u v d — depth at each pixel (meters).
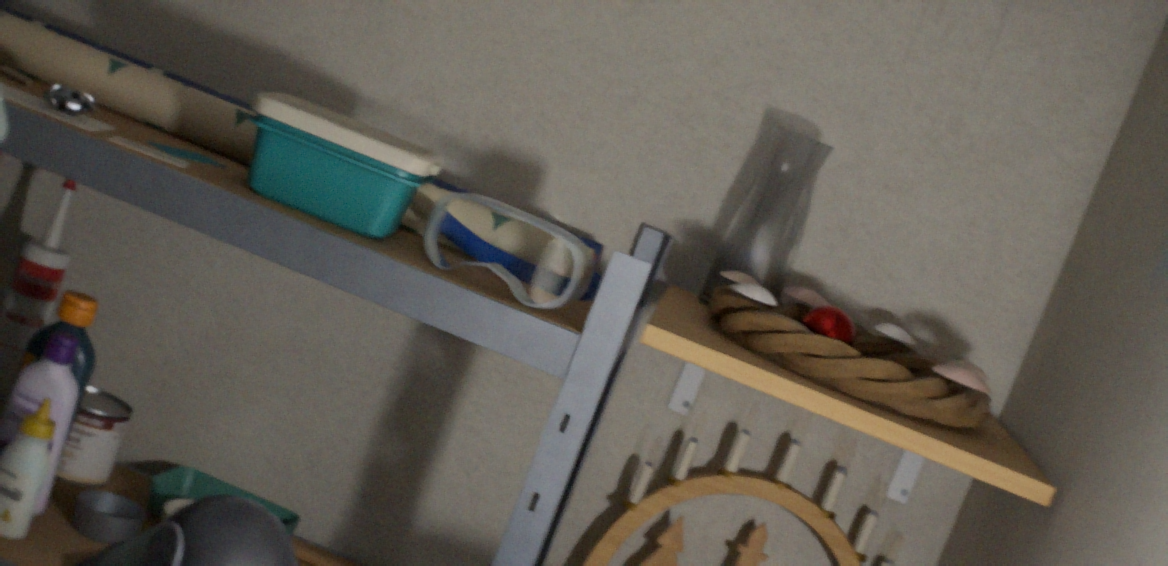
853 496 1.880
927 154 1.839
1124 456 1.326
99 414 1.782
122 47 1.905
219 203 1.484
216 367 1.929
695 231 1.868
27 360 1.710
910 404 1.518
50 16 1.909
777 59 1.844
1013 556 1.550
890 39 1.832
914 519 1.876
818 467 1.880
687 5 1.847
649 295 1.825
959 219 1.843
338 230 1.517
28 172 1.927
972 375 1.539
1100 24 1.812
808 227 1.857
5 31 1.705
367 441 1.921
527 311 1.482
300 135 1.518
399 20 1.875
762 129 1.852
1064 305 1.750
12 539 1.591
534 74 1.868
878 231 1.851
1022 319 1.846
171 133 1.710
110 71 1.699
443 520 1.922
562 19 1.860
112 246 1.926
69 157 1.492
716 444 1.887
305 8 1.883
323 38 1.884
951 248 1.846
